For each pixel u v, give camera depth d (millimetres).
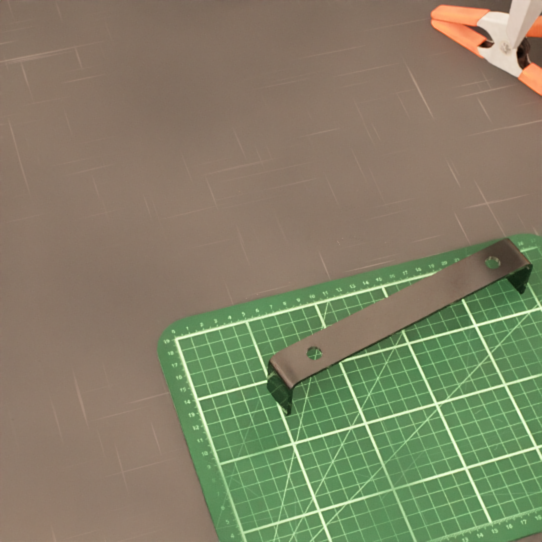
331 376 806
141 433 782
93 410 790
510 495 765
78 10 986
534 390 807
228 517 749
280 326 826
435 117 939
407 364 814
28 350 812
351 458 774
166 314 832
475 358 818
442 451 780
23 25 975
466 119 939
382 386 804
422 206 891
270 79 953
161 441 779
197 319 826
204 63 960
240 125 927
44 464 767
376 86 954
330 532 747
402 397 800
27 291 837
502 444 784
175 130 921
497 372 813
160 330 825
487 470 774
